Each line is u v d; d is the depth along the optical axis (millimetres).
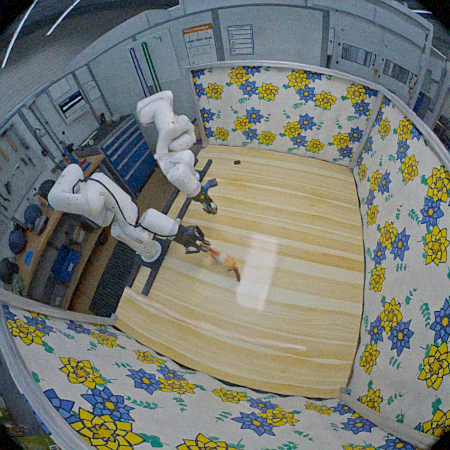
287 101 863
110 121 1760
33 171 1114
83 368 263
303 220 914
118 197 496
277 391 520
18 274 866
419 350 213
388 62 1830
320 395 470
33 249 979
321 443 165
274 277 785
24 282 814
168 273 856
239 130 1182
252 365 599
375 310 536
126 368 397
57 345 271
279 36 823
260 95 885
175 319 736
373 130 720
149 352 621
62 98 1111
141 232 612
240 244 891
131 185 2137
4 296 201
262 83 808
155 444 133
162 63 1233
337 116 815
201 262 867
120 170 1879
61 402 108
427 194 333
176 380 470
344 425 230
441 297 209
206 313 739
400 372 236
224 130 1223
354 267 741
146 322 736
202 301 769
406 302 363
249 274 808
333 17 967
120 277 1720
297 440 197
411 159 416
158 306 774
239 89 891
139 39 945
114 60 1161
